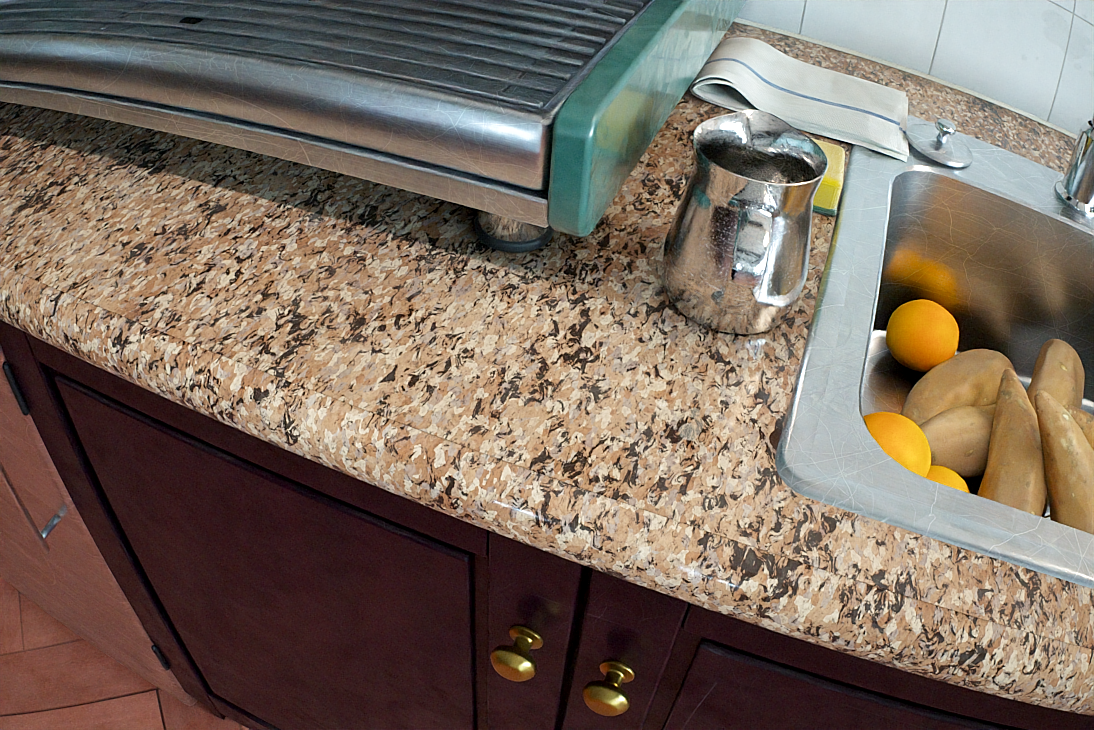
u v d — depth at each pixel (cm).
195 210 57.2
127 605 96.3
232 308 50.0
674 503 41.8
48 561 100.9
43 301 50.3
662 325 51.2
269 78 47.6
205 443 60.3
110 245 54.0
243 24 61.8
